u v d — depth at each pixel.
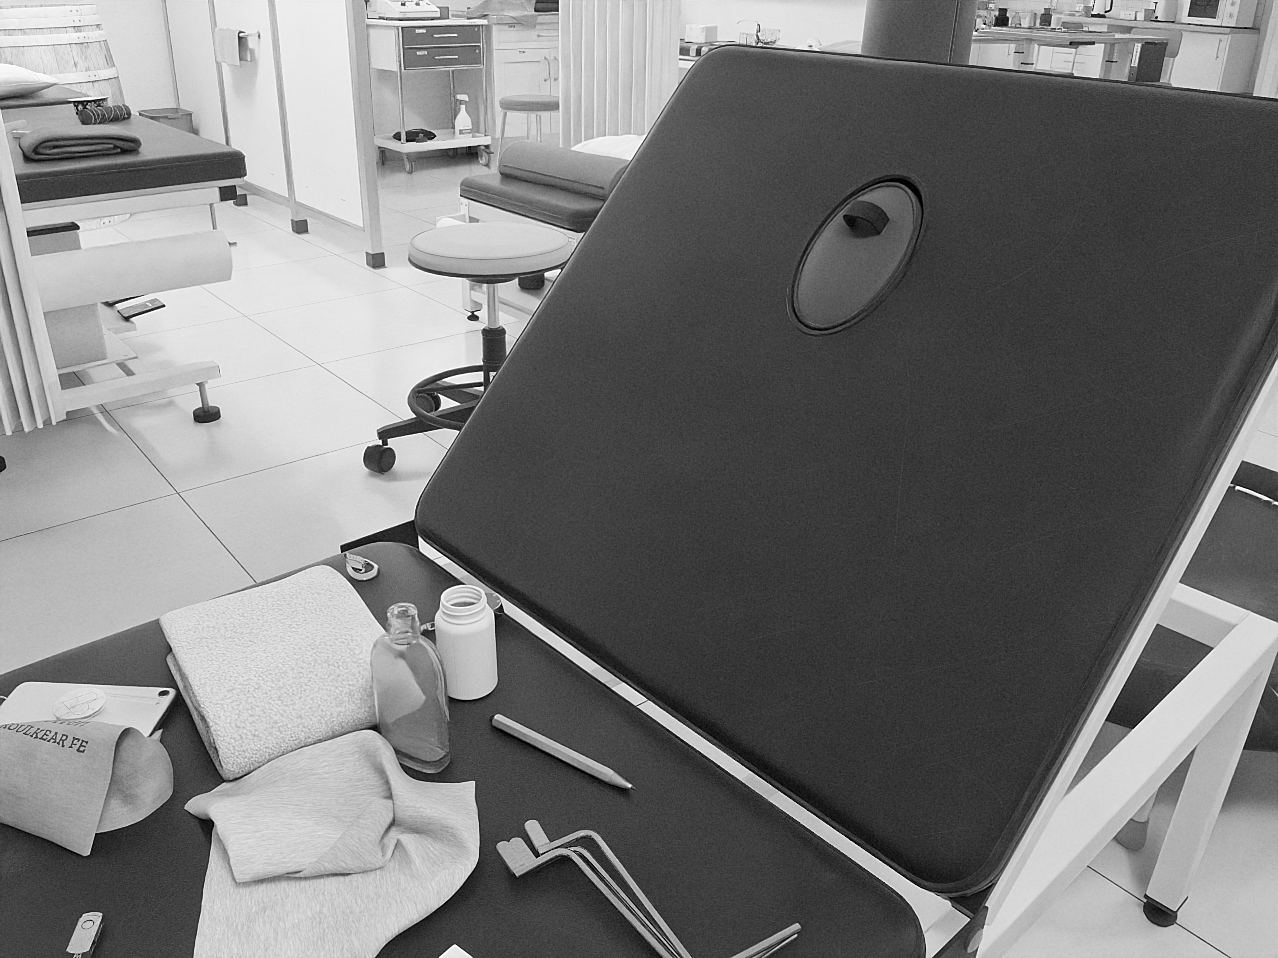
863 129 0.983
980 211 0.873
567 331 1.094
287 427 2.636
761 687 0.803
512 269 2.188
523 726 0.805
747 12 6.621
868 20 4.248
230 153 2.176
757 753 0.784
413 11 5.667
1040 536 0.731
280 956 0.617
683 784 0.764
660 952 0.616
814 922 0.653
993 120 0.904
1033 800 0.677
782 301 0.953
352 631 0.840
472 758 0.785
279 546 2.095
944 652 0.735
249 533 2.140
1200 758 1.174
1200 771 1.178
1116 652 0.689
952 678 0.724
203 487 2.324
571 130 4.290
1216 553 1.704
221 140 5.024
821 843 0.723
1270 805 1.471
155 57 5.302
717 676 0.828
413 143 5.868
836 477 0.844
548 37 6.201
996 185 0.875
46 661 0.880
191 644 0.830
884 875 1.354
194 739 0.796
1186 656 1.438
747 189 1.035
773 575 0.838
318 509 2.242
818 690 0.775
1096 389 0.753
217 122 5.005
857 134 0.984
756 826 0.728
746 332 0.962
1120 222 0.796
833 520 0.829
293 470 2.412
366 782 0.752
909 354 0.853
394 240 4.466
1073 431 0.750
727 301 0.991
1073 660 0.686
